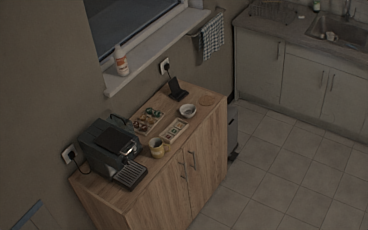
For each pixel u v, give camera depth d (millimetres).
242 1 2959
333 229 2344
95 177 1825
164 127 2054
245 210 2573
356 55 2370
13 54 1306
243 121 3263
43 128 1586
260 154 2957
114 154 1585
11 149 1450
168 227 2136
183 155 1962
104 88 1872
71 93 1675
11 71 1326
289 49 2726
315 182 2677
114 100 1979
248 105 3415
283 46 2743
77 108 1745
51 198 1777
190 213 2374
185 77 2572
